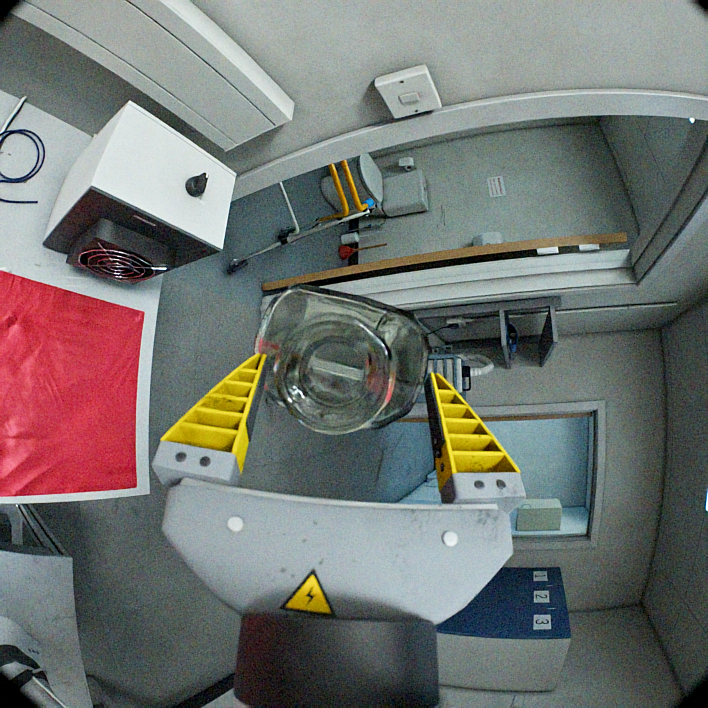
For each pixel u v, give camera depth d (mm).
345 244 3119
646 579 1602
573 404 2171
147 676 900
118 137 272
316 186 2740
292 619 70
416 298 1644
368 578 95
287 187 2361
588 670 1098
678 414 1631
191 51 319
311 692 54
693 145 499
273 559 95
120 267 399
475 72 413
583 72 356
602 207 2246
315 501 122
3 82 241
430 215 2915
